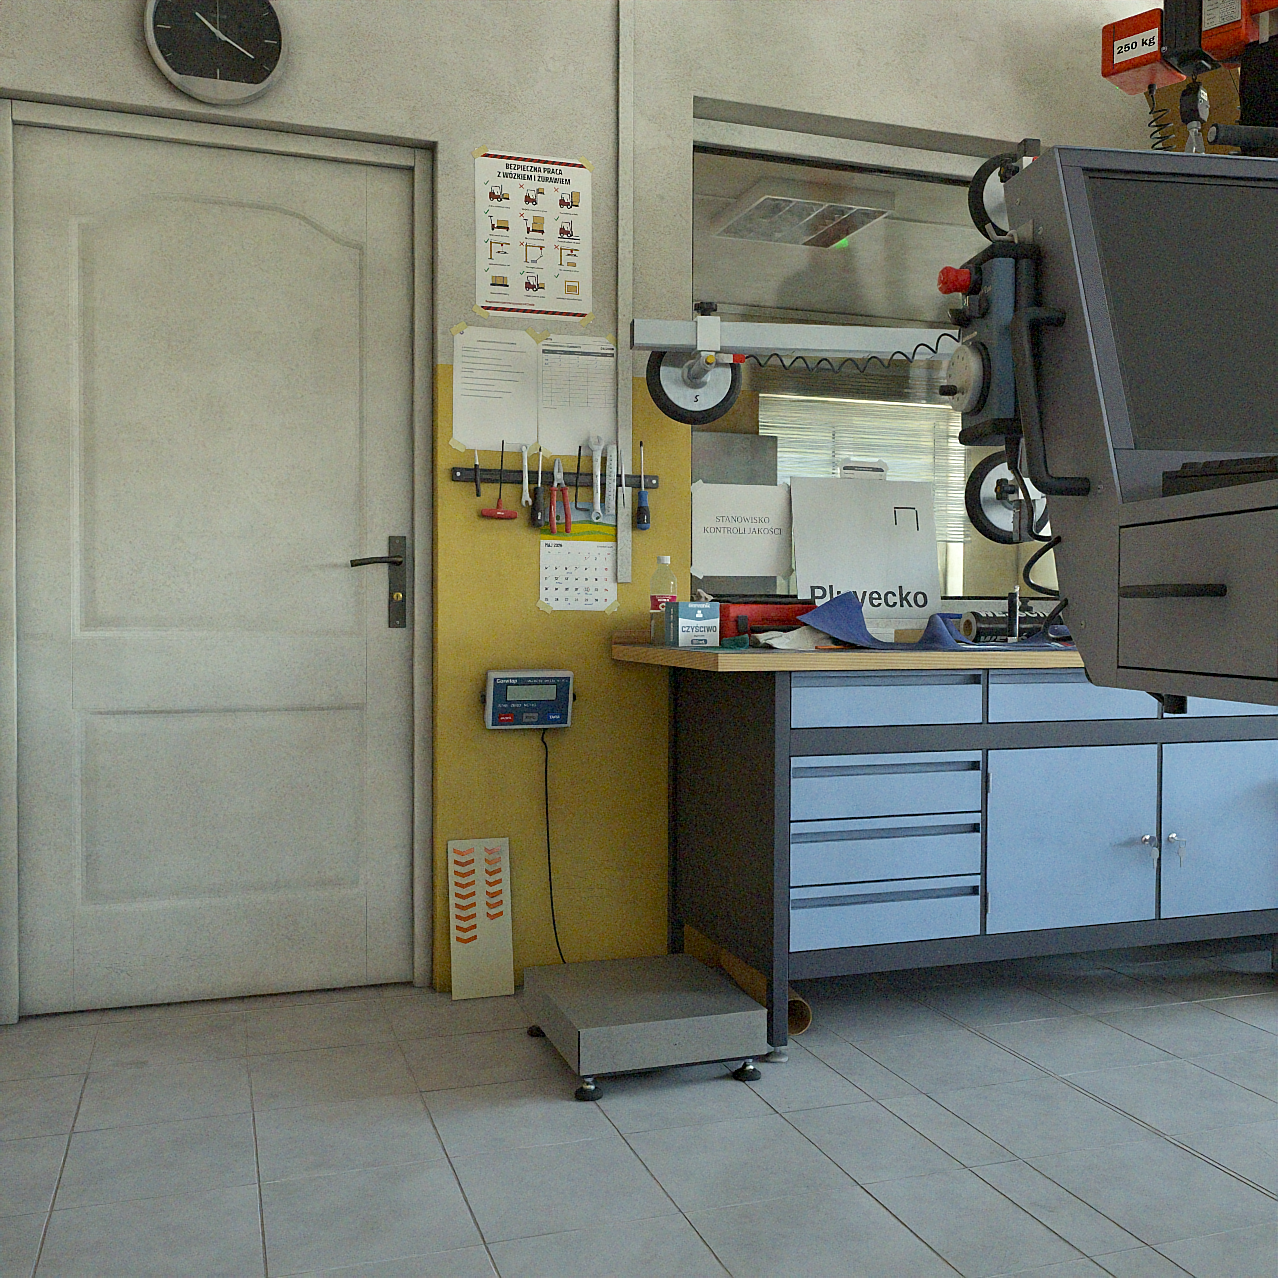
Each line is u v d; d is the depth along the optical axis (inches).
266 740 118.46
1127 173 43.58
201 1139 86.83
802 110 130.65
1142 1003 118.03
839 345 111.99
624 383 124.65
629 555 125.20
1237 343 41.97
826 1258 71.12
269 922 118.81
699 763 118.46
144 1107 92.35
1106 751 111.86
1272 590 31.78
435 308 120.05
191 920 116.59
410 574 122.31
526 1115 91.17
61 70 108.36
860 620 119.01
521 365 121.70
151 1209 76.61
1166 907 114.33
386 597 121.63
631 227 124.53
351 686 120.76
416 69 117.95
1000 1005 117.23
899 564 140.81
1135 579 38.12
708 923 116.44
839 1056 103.58
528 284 121.76
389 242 120.99
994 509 120.40
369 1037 107.74
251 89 111.83
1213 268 42.84
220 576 116.84
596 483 123.45
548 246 122.31
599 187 123.85
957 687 106.86
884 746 104.84
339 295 119.70
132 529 114.34
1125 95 143.35
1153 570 37.15
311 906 120.01
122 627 114.49
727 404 116.94
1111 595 39.51
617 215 124.49
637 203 125.13
